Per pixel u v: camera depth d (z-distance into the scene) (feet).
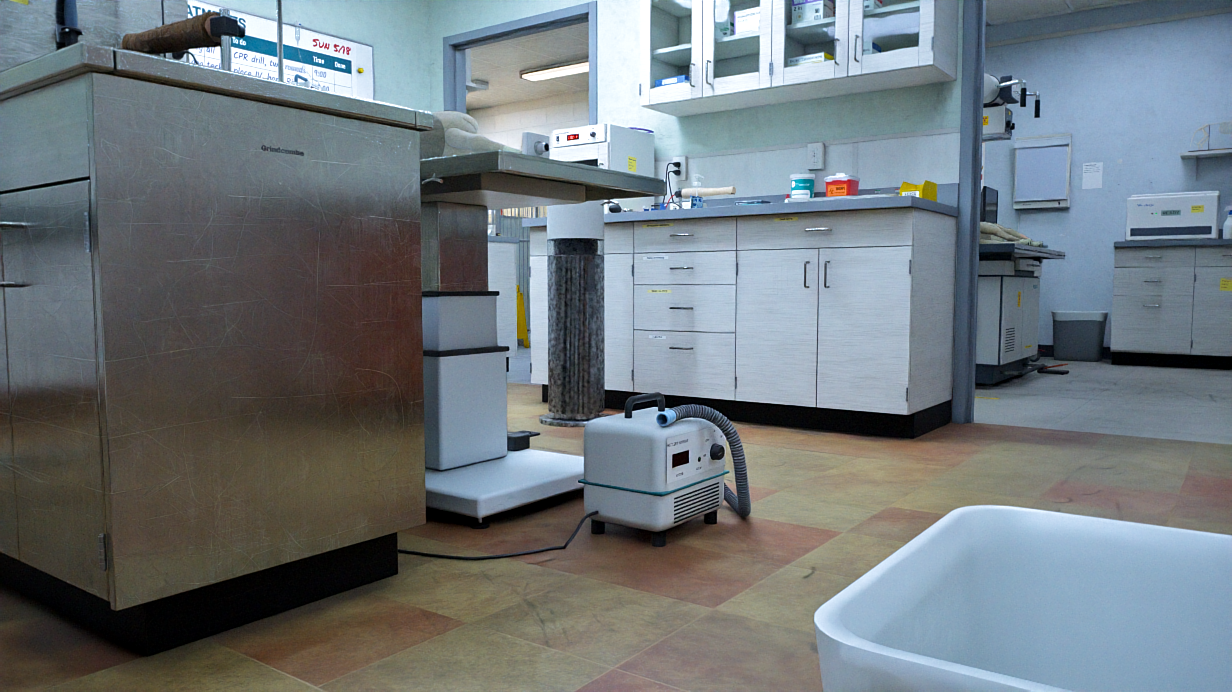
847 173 12.903
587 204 11.794
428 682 4.209
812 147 13.089
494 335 8.204
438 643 4.672
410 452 5.667
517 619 5.012
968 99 11.810
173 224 4.363
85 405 4.263
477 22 17.035
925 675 1.473
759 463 9.441
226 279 4.602
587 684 4.190
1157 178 21.996
